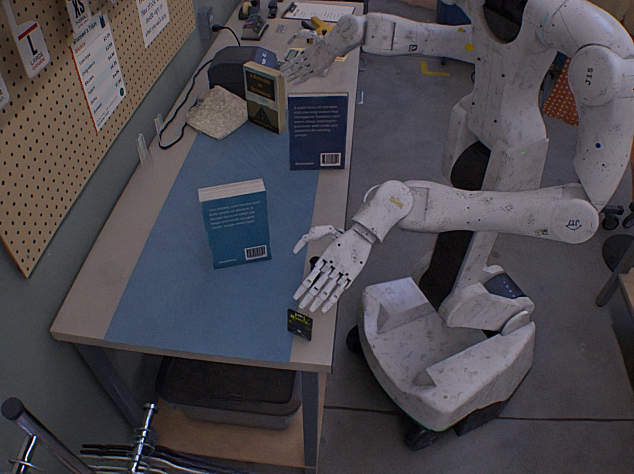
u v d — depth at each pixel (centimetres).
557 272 230.3
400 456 169.1
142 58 131.7
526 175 104.6
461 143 111.9
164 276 110.7
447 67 378.3
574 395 184.4
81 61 100.8
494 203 89.2
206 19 180.2
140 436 90.0
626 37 65.8
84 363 117.4
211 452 150.9
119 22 115.4
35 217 90.6
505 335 161.3
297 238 119.6
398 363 162.8
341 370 193.9
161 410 160.5
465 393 146.5
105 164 122.1
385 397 185.7
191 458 100.2
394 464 167.0
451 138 112.5
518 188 106.8
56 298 103.7
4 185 80.2
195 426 157.0
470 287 136.0
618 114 69.5
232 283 109.6
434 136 308.8
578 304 216.6
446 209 93.3
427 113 328.1
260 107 147.9
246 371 146.5
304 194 130.9
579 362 195.1
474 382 149.1
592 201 79.2
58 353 105.2
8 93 72.7
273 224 122.9
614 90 66.2
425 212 96.0
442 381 149.5
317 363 96.0
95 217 119.4
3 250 84.4
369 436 174.6
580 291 222.0
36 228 91.2
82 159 106.6
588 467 163.1
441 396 145.9
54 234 101.5
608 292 207.3
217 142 147.3
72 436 111.4
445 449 170.7
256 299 106.6
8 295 86.5
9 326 87.0
